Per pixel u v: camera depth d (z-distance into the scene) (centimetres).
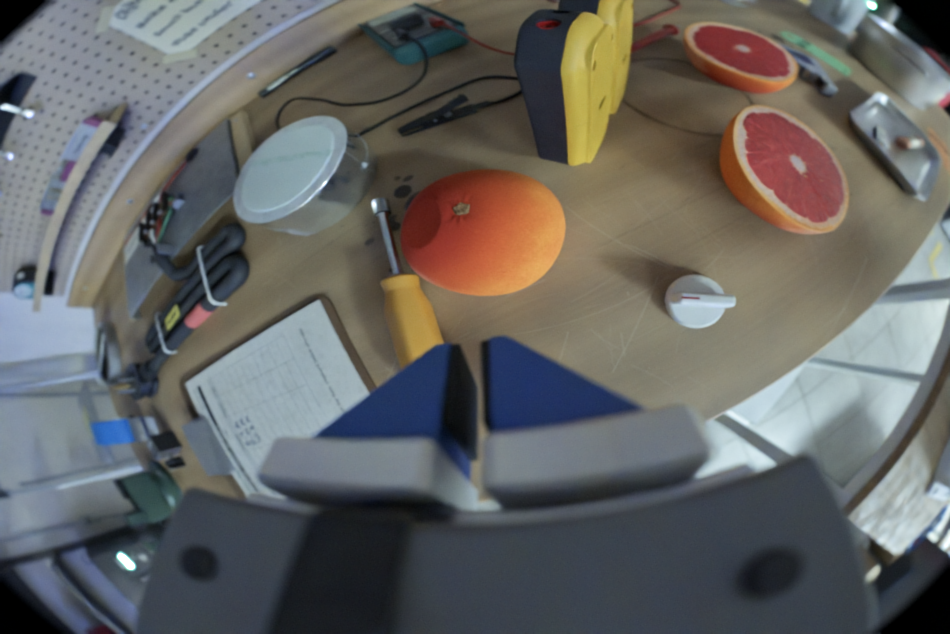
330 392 24.9
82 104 12.9
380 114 25.9
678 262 18.8
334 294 25.6
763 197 12.6
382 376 24.1
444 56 24.6
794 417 79.4
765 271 16.9
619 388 19.6
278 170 22.5
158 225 30.2
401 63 24.8
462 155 23.2
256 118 32.2
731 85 15.0
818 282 15.4
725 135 13.2
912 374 23.8
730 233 17.7
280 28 23.0
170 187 34.3
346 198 23.9
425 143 24.2
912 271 57.4
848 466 63.9
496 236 17.1
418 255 19.2
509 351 6.4
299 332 26.0
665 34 16.9
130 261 37.1
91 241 36.3
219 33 17.5
